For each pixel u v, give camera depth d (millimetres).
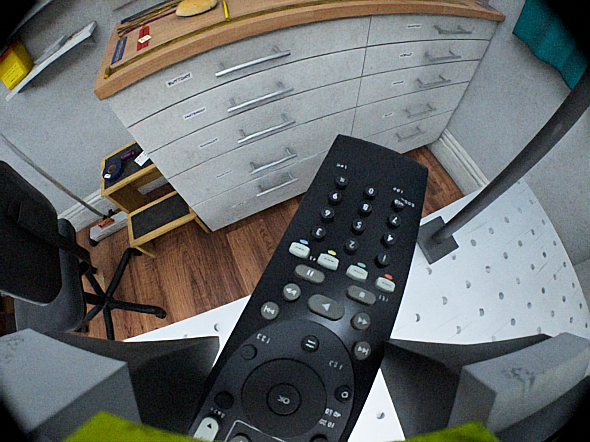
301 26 451
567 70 360
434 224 355
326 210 106
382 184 116
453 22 533
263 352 81
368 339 83
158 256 1169
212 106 553
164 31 422
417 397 52
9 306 1062
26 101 543
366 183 116
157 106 480
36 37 390
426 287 330
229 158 743
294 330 84
